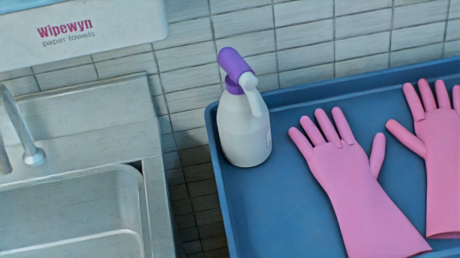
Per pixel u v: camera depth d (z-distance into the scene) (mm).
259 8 1174
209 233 1602
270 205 1149
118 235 1317
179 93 1283
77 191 1250
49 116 1250
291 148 1221
